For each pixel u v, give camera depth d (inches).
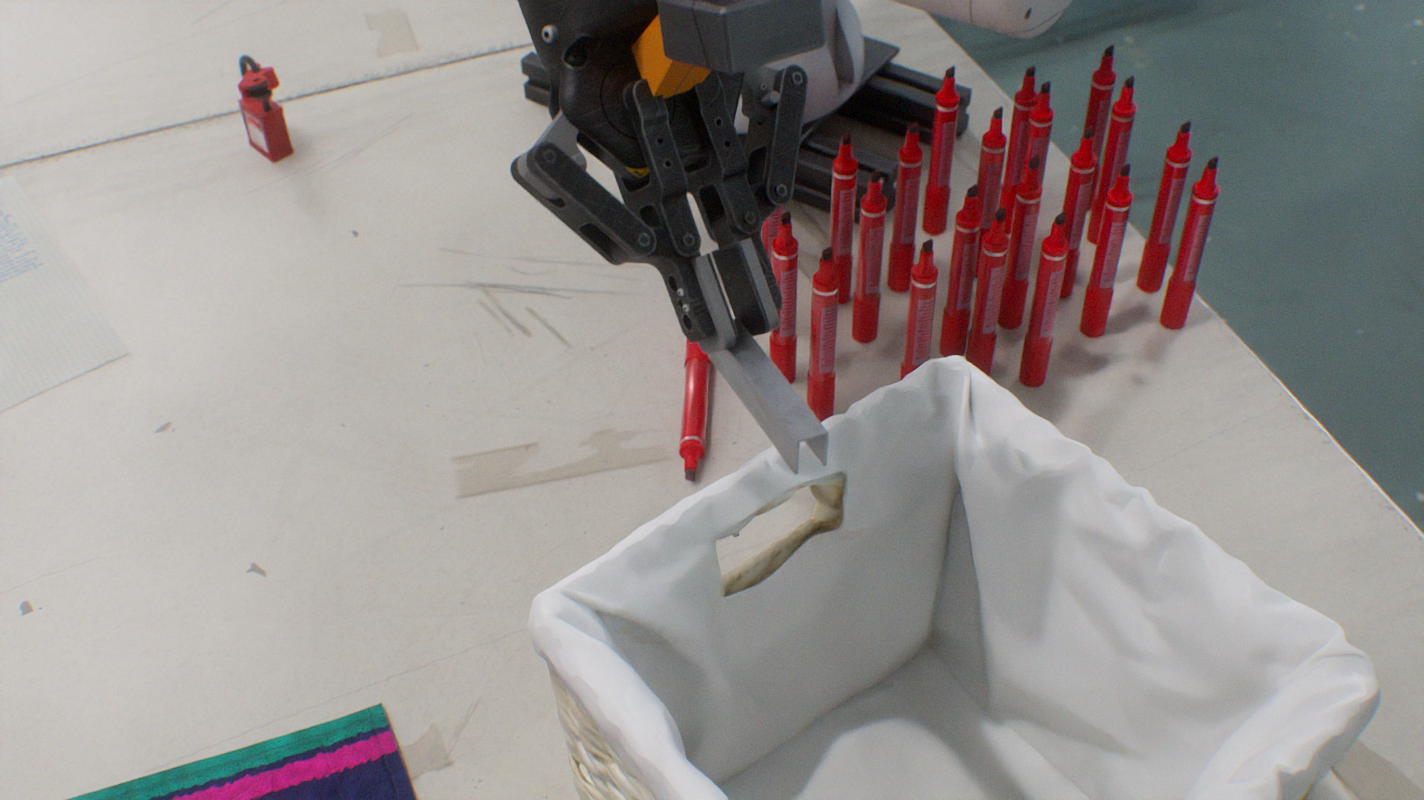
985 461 29.06
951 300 40.18
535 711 33.76
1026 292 41.54
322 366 42.09
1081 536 27.85
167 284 44.89
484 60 53.23
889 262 43.16
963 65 52.10
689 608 27.17
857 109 49.42
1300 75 101.94
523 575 36.56
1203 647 26.18
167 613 36.01
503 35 54.40
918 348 38.37
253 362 42.30
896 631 31.98
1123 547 27.06
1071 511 27.87
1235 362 41.14
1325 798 31.57
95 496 38.81
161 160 49.51
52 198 48.21
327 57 53.74
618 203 22.45
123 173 49.06
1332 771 32.03
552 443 39.70
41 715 33.99
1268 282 86.64
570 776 32.55
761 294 23.49
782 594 29.35
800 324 42.75
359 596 36.23
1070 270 42.46
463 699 34.04
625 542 26.38
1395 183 93.06
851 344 42.10
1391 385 80.36
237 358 42.44
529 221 46.51
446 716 33.73
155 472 39.36
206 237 46.46
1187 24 106.94
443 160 48.96
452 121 50.55
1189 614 26.34
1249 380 40.63
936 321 42.68
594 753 26.43
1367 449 77.08
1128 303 43.00
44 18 56.54
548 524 37.70
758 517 37.67
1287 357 82.13
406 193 47.74
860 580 31.03
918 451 29.58
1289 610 24.97
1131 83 41.27
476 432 40.07
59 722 33.85
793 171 23.89
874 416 28.73
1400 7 108.07
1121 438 39.23
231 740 33.41
